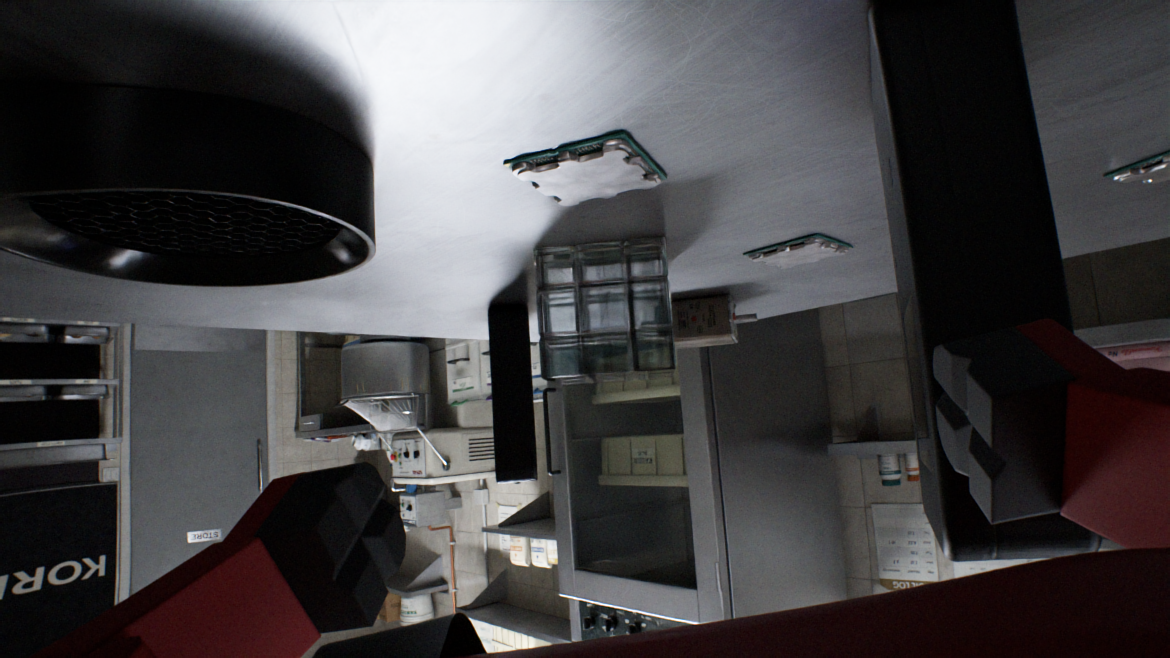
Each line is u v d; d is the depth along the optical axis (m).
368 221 0.190
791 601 2.058
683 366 1.972
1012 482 0.072
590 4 0.130
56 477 3.816
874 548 2.272
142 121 0.142
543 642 3.245
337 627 0.088
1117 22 0.147
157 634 0.072
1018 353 0.073
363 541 0.093
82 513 3.859
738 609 1.878
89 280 0.293
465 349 3.265
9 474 3.708
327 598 0.086
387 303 0.396
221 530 4.396
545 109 0.172
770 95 0.172
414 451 3.463
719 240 0.309
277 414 4.770
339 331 0.480
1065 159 0.227
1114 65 0.165
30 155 0.139
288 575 0.085
